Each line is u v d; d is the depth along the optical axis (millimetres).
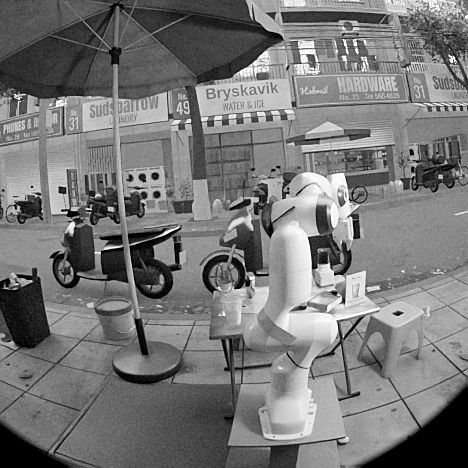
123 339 1938
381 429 724
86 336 1938
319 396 741
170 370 1471
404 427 671
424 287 2044
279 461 641
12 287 1678
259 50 1962
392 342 1136
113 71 1685
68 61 2036
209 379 1426
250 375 1433
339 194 1088
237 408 750
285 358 711
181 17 1812
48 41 1748
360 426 798
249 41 1956
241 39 1948
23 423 791
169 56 2323
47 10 1368
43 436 747
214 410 1127
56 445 712
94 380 1355
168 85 2608
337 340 1655
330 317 685
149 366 1479
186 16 1747
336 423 578
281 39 1798
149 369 1451
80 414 1003
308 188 839
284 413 614
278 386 672
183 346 1850
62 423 892
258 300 1378
